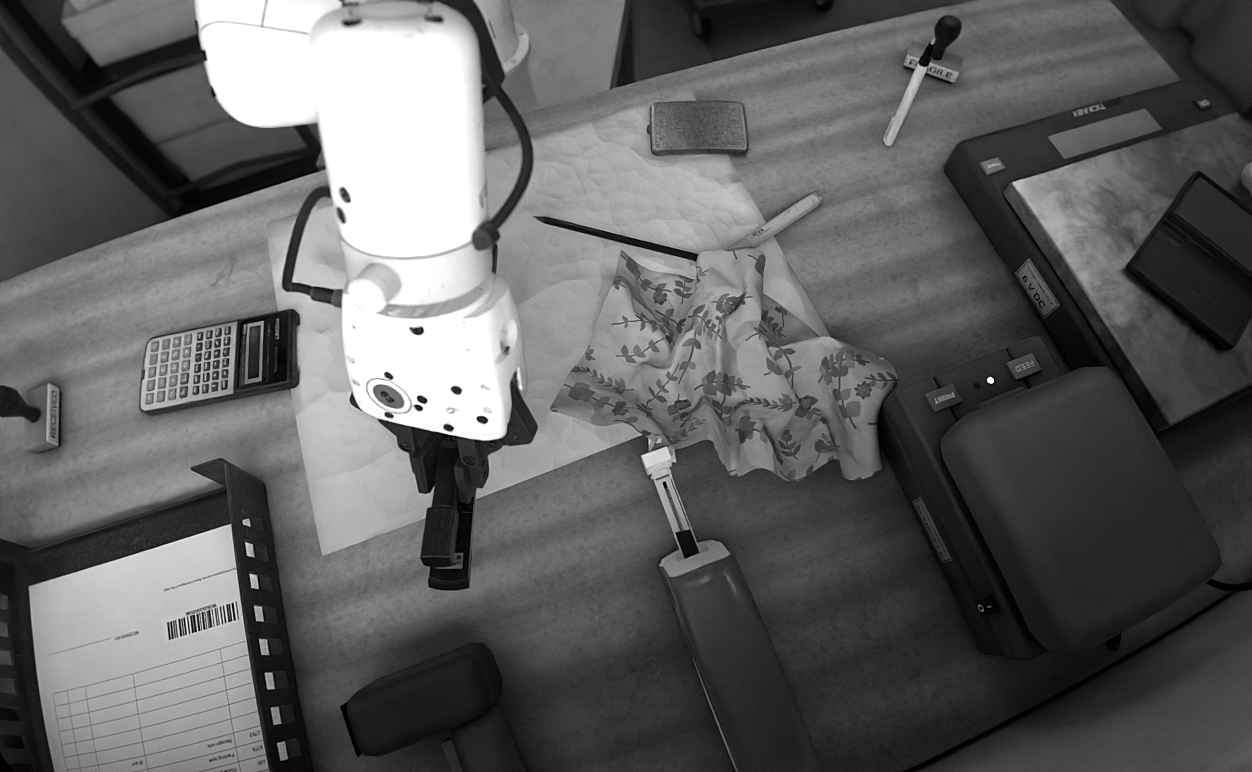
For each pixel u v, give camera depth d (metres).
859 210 0.652
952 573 0.480
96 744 0.439
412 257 0.317
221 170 1.340
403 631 0.490
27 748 0.420
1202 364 0.505
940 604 0.496
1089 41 0.761
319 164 0.857
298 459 0.547
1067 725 0.408
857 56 0.743
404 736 0.403
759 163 0.677
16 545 0.481
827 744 0.456
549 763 0.452
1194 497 0.527
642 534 0.521
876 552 0.514
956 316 0.602
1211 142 0.606
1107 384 0.418
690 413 0.550
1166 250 0.548
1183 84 0.666
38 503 0.525
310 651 0.482
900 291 0.613
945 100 0.715
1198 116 0.646
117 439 0.552
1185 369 0.503
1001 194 0.600
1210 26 1.872
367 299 0.312
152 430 0.556
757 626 0.409
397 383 0.383
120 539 0.511
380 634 0.488
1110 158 0.595
